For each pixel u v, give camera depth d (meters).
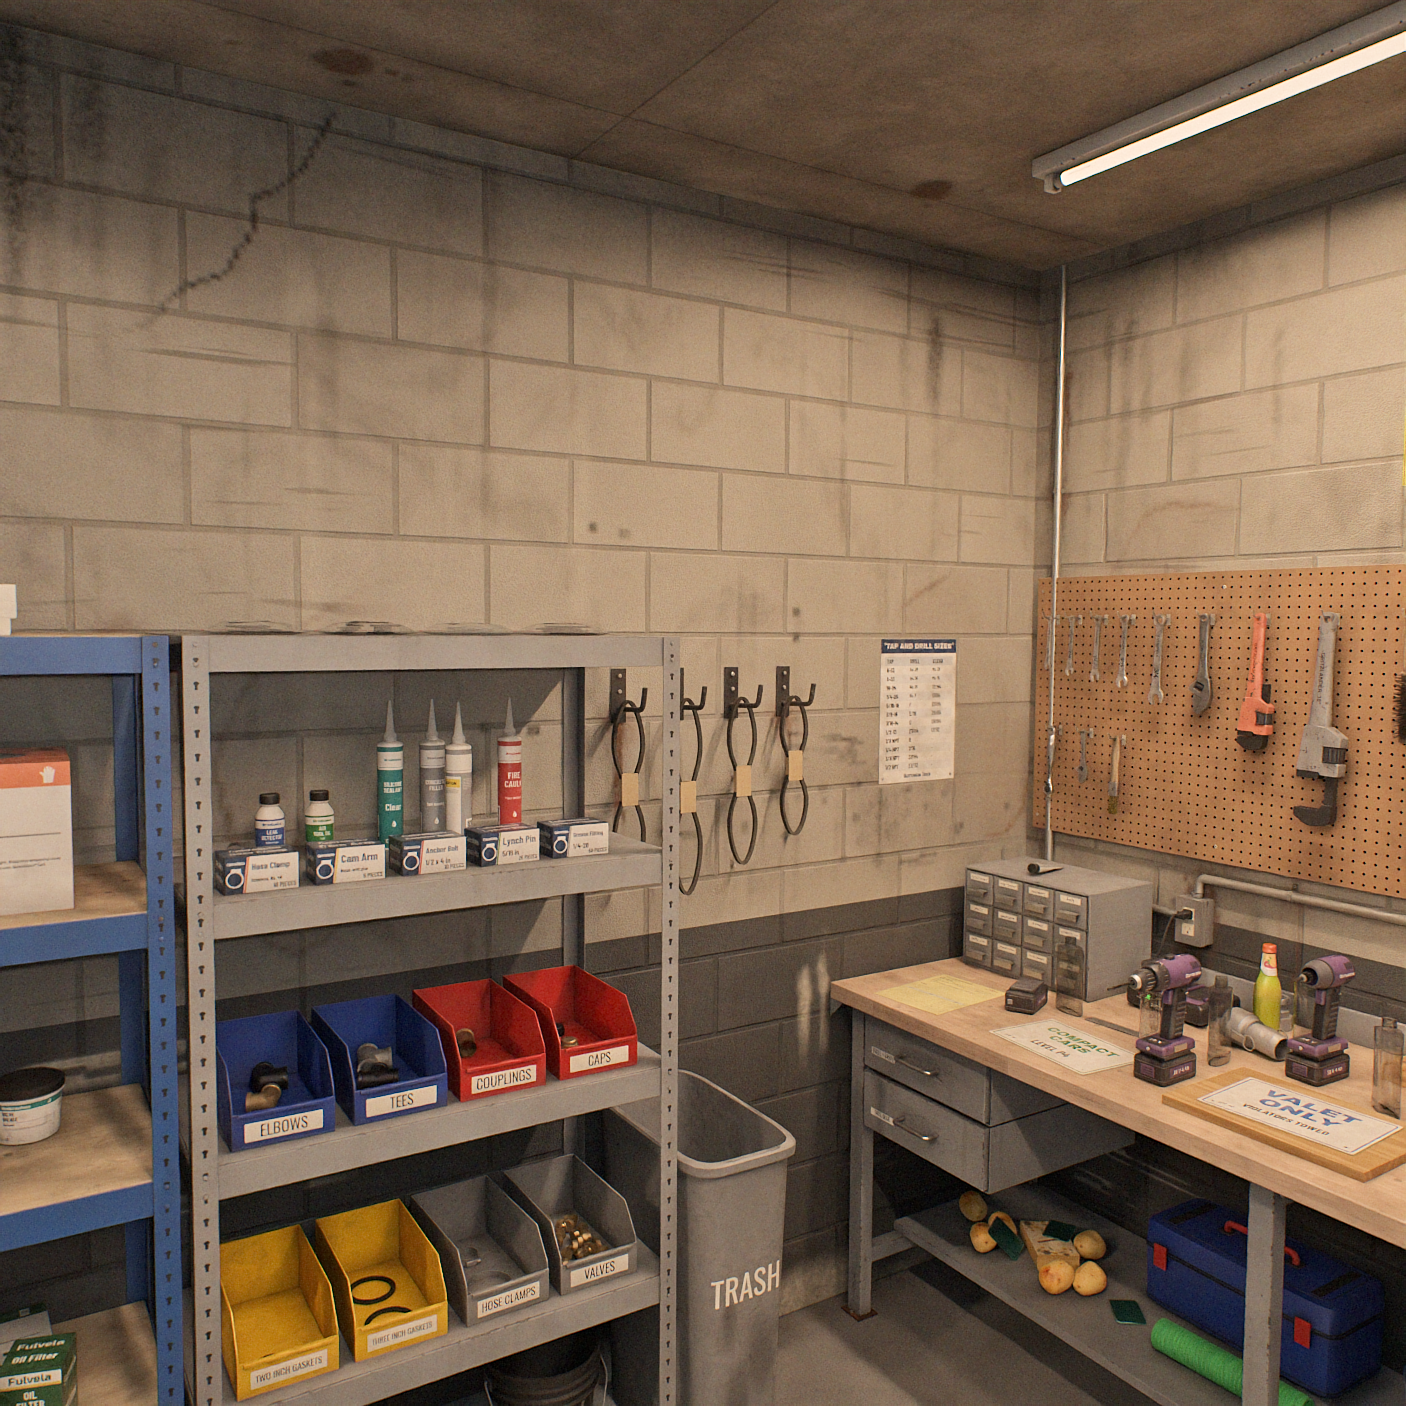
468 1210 2.510
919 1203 3.394
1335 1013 2.490
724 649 2.929
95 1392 2.005
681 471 2.834
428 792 2.380
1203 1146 2.193
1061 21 2.024
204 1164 1.896
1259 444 2.878
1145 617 3.144
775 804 3.039
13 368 2.090
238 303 2.283
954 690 3.352
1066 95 2.305
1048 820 3.443
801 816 3.017
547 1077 2.295
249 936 2.359
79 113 2.122
